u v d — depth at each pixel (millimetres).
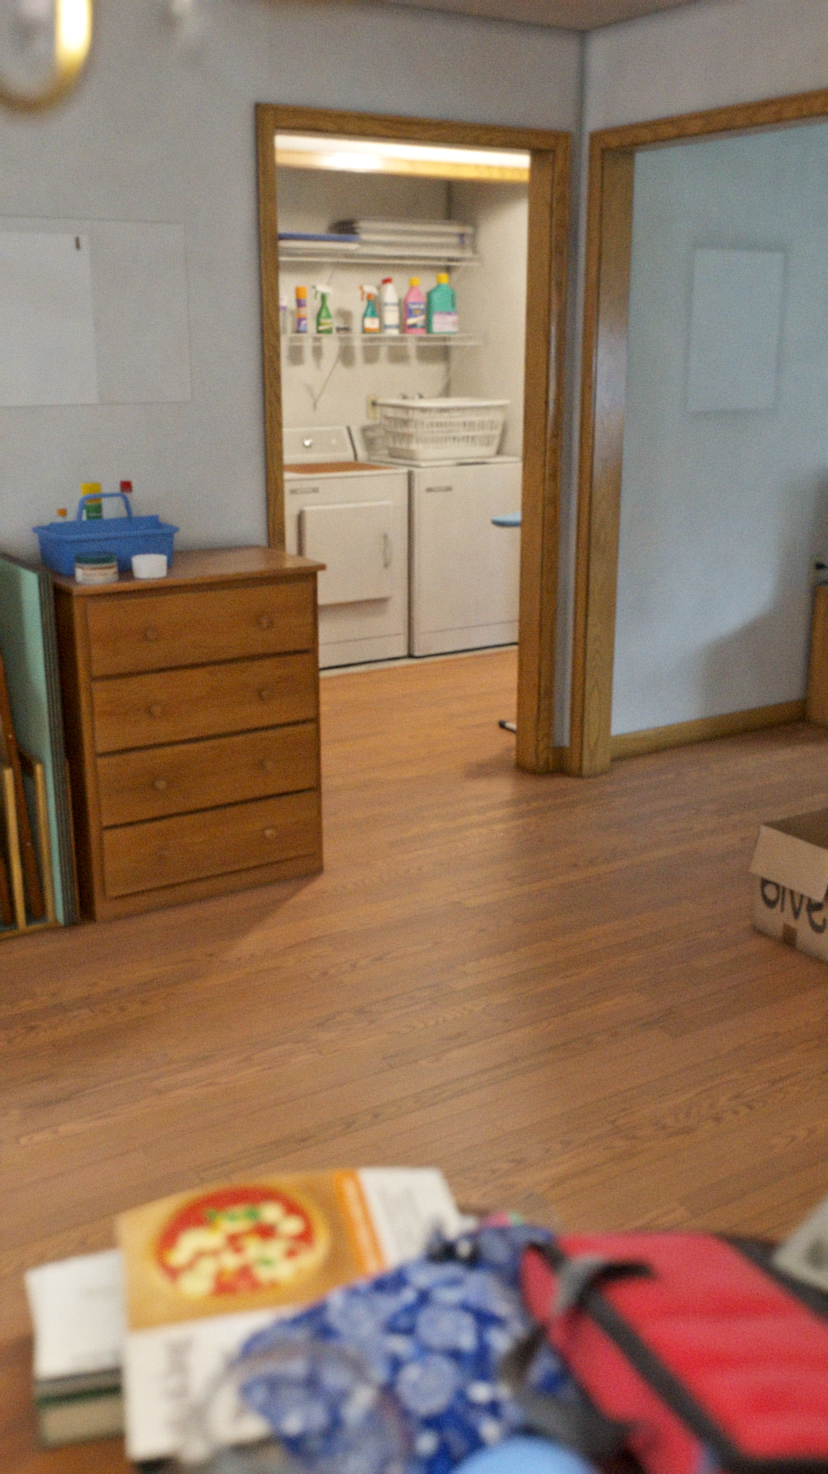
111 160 3690
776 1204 2539
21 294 3648
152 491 3971
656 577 5088
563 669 4954
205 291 3914
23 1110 2844
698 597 5226
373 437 6972
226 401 4027
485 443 6797
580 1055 3061
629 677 5135
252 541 4178
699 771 5038
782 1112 2839
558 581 4846
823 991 3359
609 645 4886
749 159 4855
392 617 6656
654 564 5068
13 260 3617
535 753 4982
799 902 3556
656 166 4648
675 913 3809
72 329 3741
